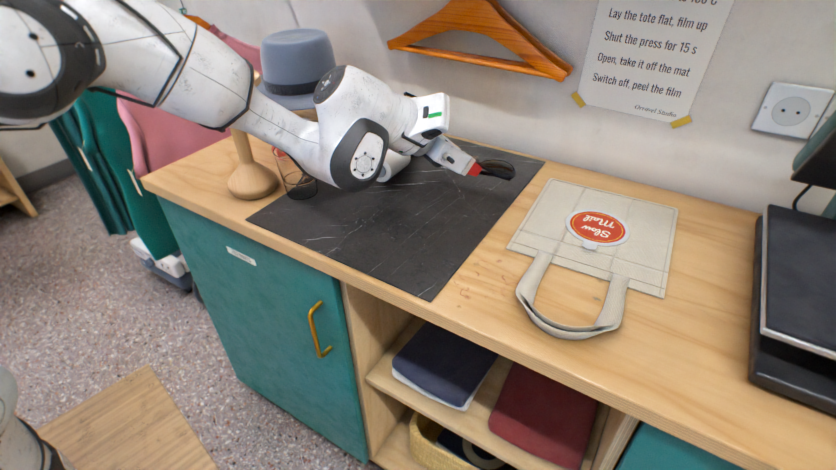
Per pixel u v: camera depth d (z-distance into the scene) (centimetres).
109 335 172.9
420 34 97.5
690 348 60.9
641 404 54.4
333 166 65.0
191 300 187.4
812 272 59.3
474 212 86.5
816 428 51.7
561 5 85.4
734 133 81.5
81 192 255.9
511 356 62.6
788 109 74.7
